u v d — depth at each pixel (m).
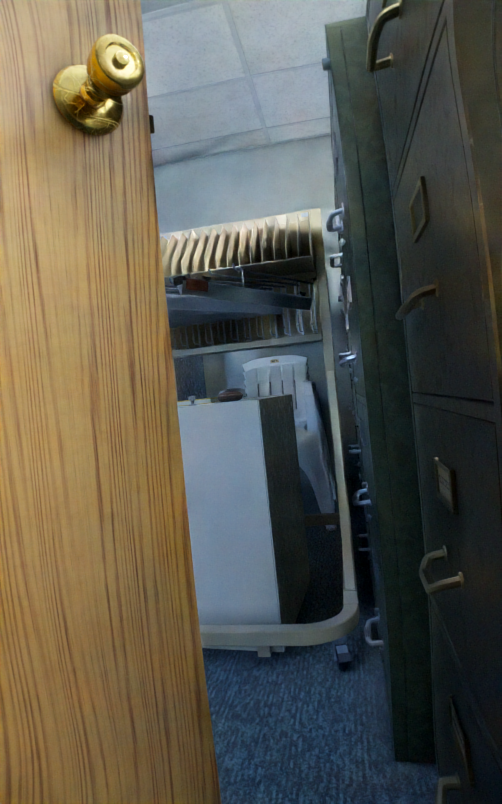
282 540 1.298
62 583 0.373
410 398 0.796
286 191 3.476
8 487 0.353
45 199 0.381
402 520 0.814
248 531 1.215
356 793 0.776
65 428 0.382
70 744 0.365
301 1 2.114
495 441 0.374
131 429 0.417
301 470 3.513
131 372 0.420
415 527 0.811
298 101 2.959
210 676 1.191
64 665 0.368
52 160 0.385
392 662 0.823
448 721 0.657
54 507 0.373
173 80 2.620
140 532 0.417
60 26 0.392
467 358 0.433
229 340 1.909
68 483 0.381
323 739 0.916
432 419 0.628
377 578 1.030
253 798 0.785
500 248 0.346
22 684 0.347
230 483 1.223
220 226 1.890
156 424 0.432
